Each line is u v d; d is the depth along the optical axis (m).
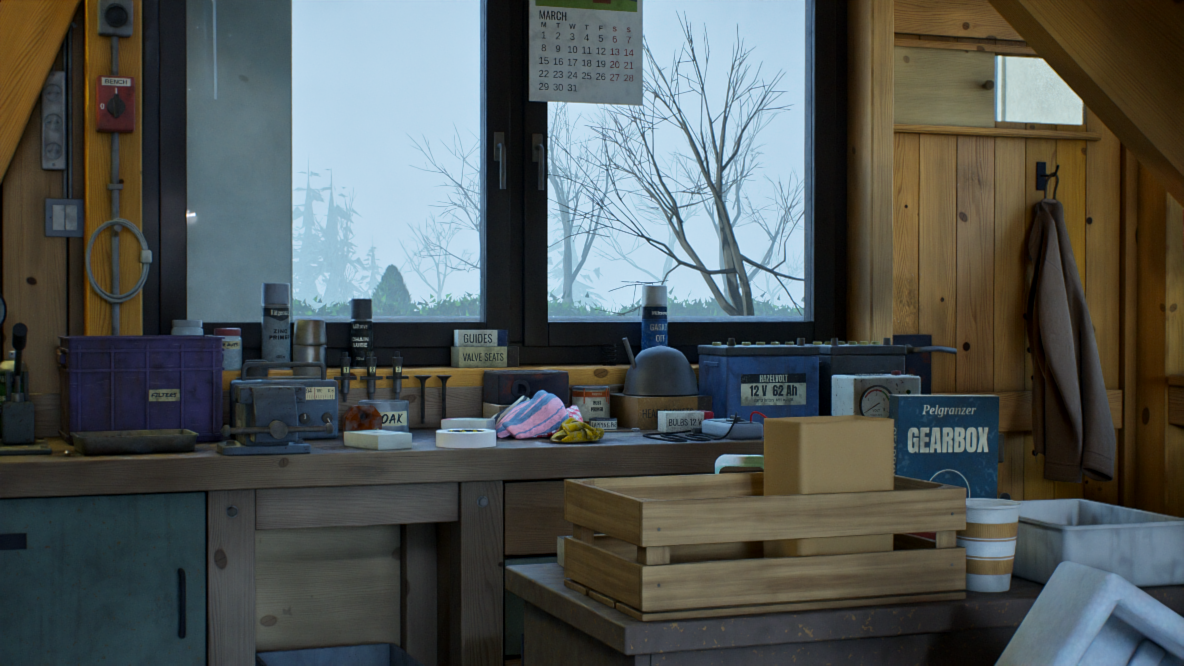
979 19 4.621
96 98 3.671
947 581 2.113
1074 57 1.952
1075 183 4.759
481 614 3.426
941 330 4.618
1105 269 4.798
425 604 3.870
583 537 2.191
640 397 3.904
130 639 3.195
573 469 3.453
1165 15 1.991
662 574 1.973
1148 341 4.764
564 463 3.446
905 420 2.445
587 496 2.133
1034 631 1.685
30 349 3.801
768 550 2.211
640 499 1.986
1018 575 2.282
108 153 3.716
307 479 3.267
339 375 3.903
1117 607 1.627
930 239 4.602
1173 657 1.721
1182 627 1.596
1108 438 4.461
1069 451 4.454
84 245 3.793
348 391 3.819
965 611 2.095
